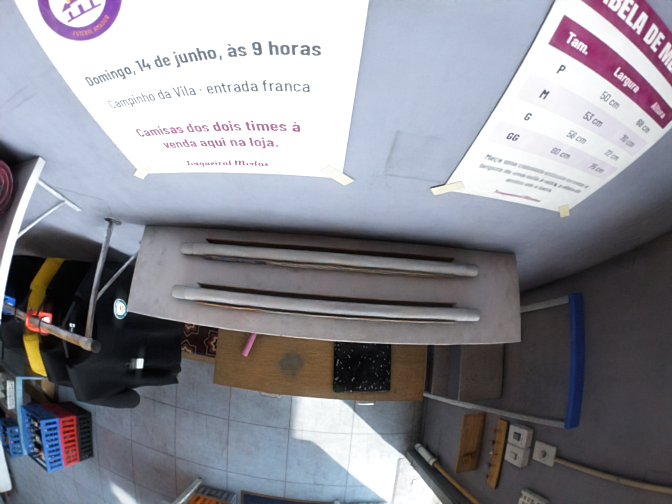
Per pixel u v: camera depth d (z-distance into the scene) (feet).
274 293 1.680
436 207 1.302
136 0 0.357
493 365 3.202
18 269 2.201
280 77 0.661
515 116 0.652
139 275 1.710
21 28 0.238
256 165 1.090
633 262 1.293
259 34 0.522
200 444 5.473
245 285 1.699
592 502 0.882
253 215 1.582
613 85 0.370
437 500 4.977
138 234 2.049
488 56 0.494
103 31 0.409
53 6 0.247
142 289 1.681
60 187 1.233
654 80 0.240
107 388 2.202
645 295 1.124
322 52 0.575
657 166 0.521
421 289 1.695
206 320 1.630
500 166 0.902
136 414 5.593
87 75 0.538
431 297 1.680
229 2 0.425
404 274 1.698
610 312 1.525
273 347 3.582
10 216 0.783
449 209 1.303
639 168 0.599
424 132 0.826
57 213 1.642
